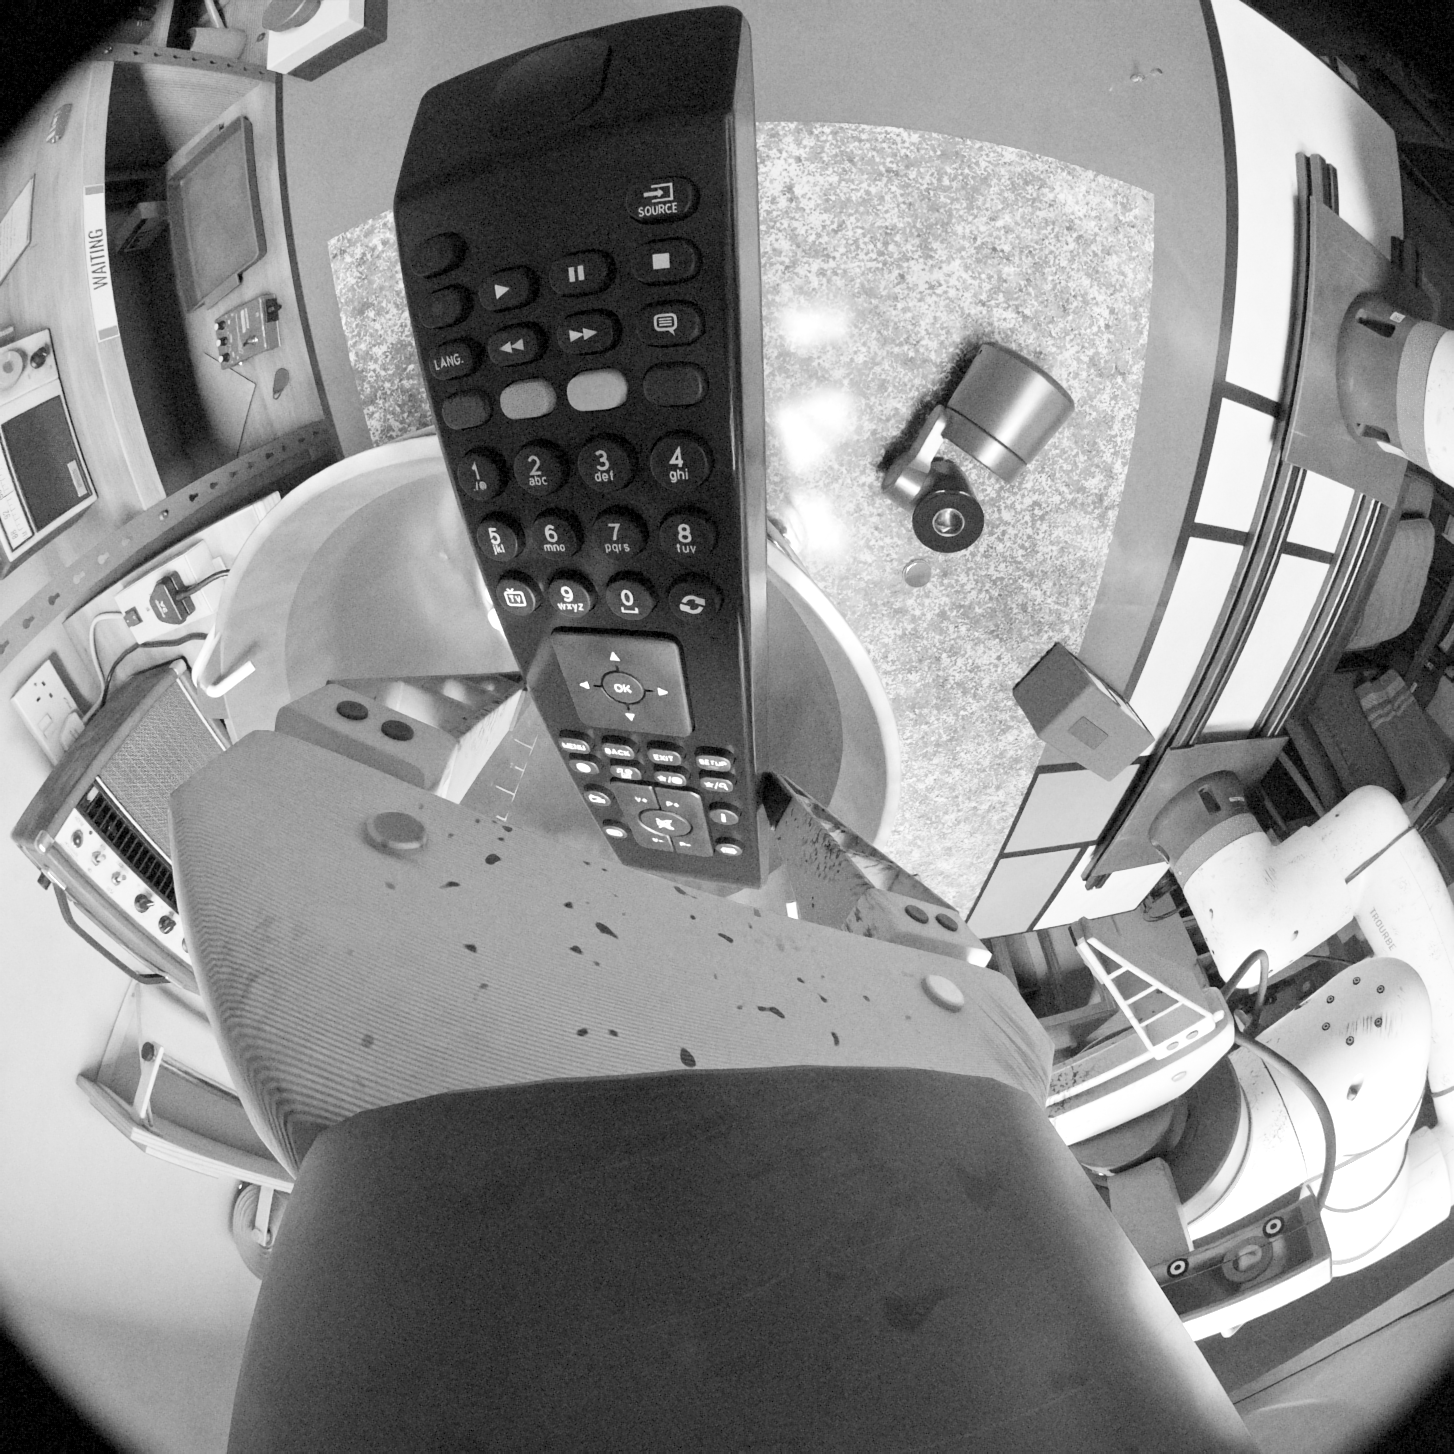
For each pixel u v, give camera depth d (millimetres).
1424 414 120
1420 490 547
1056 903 773
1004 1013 58
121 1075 338
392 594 278
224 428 540
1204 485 321
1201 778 518
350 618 243
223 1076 559
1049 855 672
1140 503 342
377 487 142
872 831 231
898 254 237
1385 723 769
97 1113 256
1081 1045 1776
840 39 130
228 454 574
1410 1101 82
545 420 62
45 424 157
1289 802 2152
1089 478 331
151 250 251
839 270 248
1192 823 511
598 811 142
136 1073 370
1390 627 707
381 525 206
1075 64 108
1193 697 464
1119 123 135
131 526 287
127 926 289
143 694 354
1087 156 163
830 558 388
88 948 357
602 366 56
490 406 61
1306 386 210
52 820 214
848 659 168
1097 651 443
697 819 132
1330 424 223
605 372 56
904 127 175
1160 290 221
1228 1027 108
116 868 294
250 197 272
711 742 108
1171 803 541
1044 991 2013
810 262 245
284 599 171
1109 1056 132
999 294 248
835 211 220
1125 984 113
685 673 95
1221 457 300
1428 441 129
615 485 67
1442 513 841
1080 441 312
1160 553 370
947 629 429
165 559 330
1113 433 304
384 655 291
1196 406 277
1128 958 105
